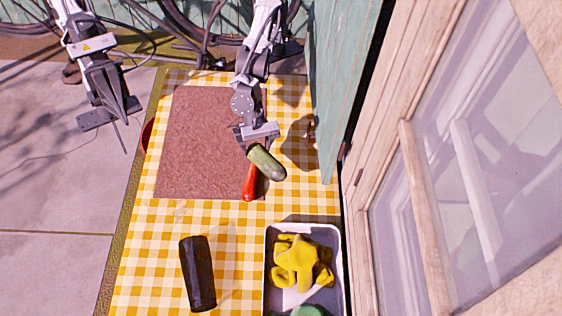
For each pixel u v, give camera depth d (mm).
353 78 829
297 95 1463
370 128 890
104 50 855
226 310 1036
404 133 689
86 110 2329
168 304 1036
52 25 2177
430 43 582
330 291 1076
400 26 700
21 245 1867
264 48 1033
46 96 2369
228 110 1399
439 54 587
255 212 1195
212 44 2290
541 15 344
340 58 910
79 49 818
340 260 1084
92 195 2032
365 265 896
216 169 1264
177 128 1343
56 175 2082
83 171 2105
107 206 2003
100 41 832
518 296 358
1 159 2115
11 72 2457
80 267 1828
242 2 2536
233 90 1452
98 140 2218
